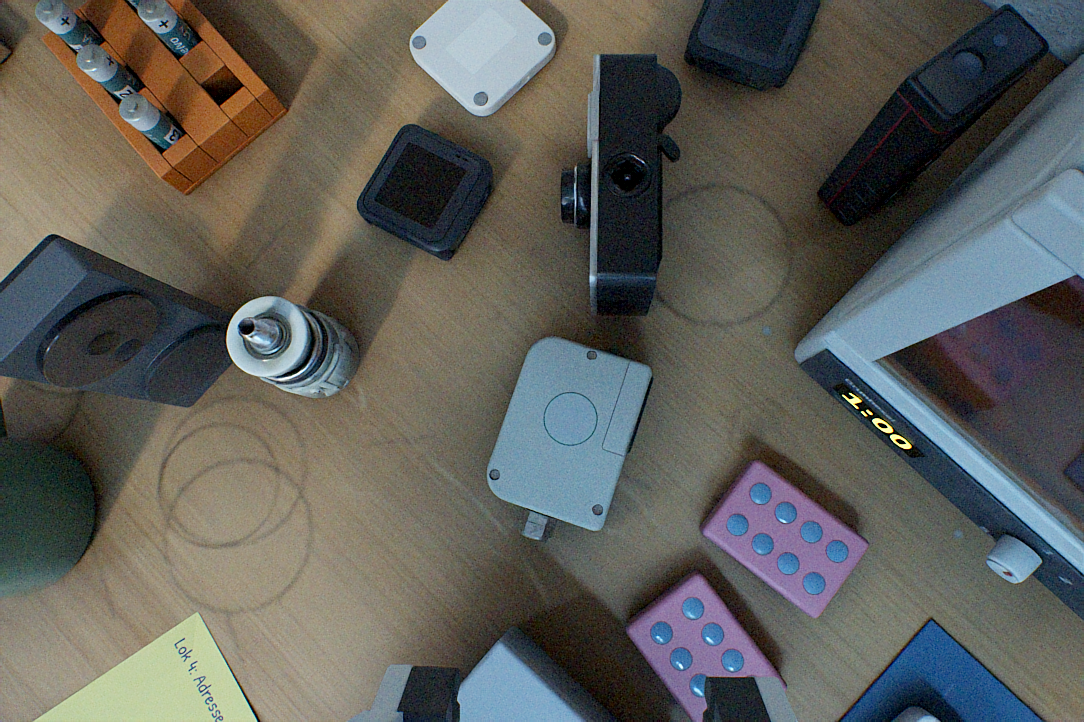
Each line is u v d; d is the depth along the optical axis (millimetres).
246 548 373
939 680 345
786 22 386
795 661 351
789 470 366
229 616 368
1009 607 350
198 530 375
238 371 388
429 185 381
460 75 399
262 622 366
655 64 330
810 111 396
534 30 401
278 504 376
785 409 371
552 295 387
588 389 351
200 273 398
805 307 379
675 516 365
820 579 340
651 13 410
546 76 407
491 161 401
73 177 411
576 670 355
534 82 407
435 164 383
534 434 349
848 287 379
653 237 317
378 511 372
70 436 387
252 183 405
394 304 390
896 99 286
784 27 386
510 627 360
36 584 355
